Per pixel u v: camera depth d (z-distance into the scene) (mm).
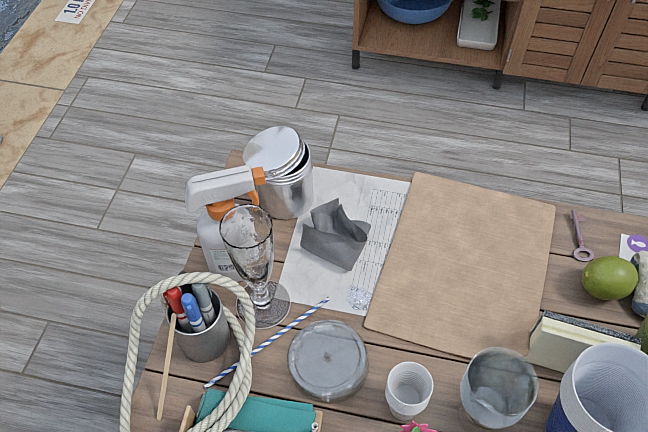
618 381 674
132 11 2402
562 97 2122
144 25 2353
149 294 692
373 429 746
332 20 2365
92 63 2232
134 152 1991
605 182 1911
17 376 1566
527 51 1956
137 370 1573
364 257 883
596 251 887
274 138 864
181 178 1928
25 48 2281
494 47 2073
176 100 2124
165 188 1906
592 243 895
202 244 792
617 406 691
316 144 2006
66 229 1821
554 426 693
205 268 875
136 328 727
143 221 1836
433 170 1941
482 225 908
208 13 2392
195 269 874
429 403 764
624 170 1938
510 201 933
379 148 1995
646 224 914
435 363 793
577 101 2111
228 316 809
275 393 772
